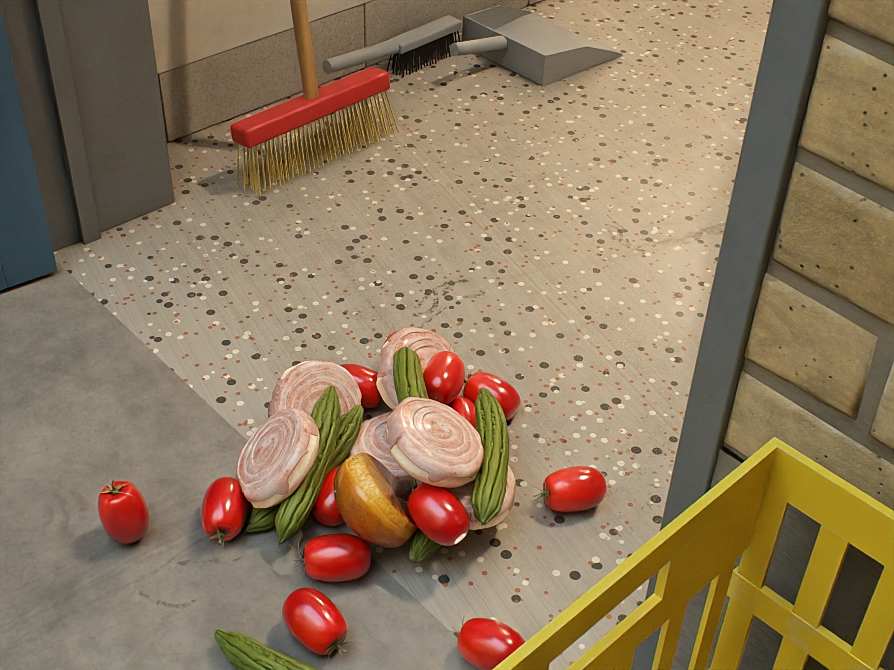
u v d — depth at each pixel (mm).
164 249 1719
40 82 1558
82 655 1199
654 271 1713
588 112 2052
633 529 1345
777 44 637
